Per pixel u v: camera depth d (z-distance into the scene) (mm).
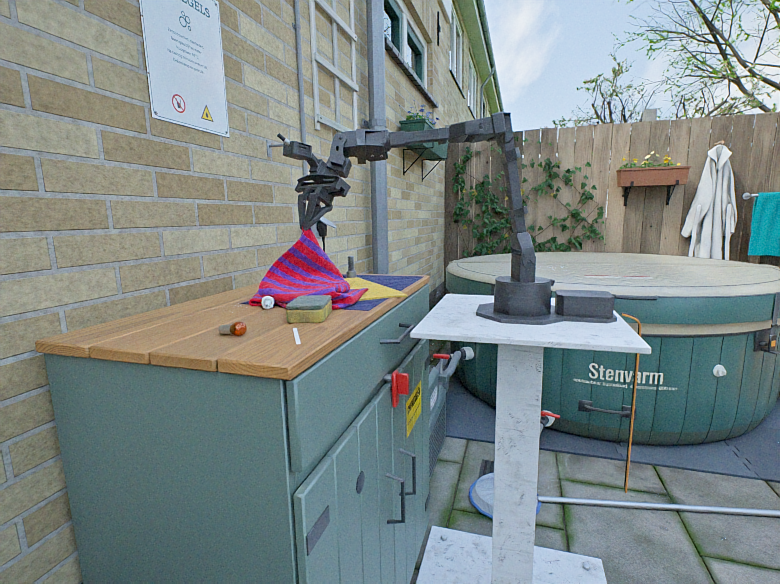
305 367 552
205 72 991
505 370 963
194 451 599
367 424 791
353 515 738
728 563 1293
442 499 1609
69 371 647
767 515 1480
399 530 1044
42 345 640
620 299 1766
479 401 2425
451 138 894
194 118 963
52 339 649
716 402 1837
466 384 2524
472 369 2392
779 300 1771
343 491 691
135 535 668
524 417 970
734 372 1819
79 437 666
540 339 774
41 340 645
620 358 1838
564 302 909
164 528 645
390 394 929
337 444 684
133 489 650
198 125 976
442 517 1513
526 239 913
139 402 614
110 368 619
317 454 639
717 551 1340
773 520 1470
